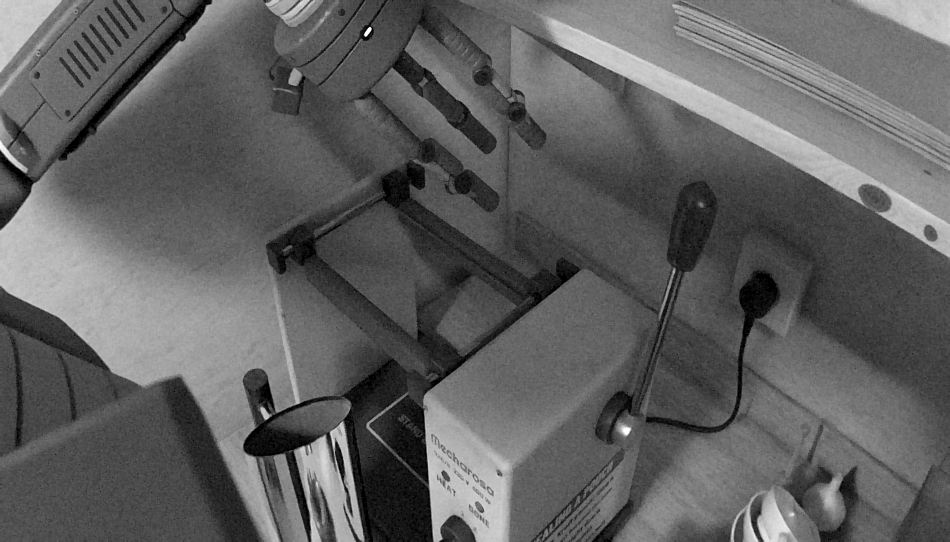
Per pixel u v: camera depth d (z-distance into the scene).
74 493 0.114
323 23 0.464
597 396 0.638
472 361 0.650
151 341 0.834
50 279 0.704
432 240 0.830
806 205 0.795
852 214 0.751
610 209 1.045
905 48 0.548
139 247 0.775
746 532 0.743
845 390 0.837
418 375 0.640
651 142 0.942
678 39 0.598
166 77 0.720
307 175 0.911
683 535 0.837
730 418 0.918
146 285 0.800
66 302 0.729
